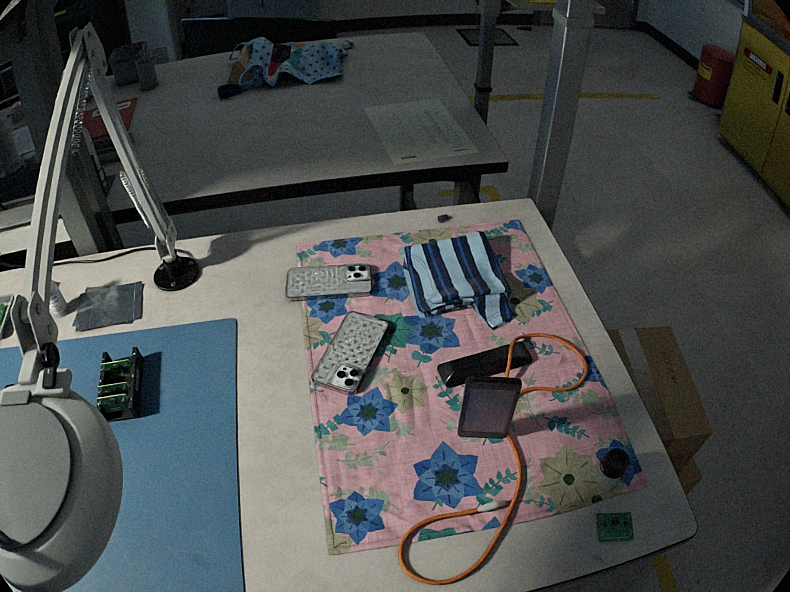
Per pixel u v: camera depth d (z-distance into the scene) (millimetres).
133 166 778
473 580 624
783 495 1425
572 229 2357
